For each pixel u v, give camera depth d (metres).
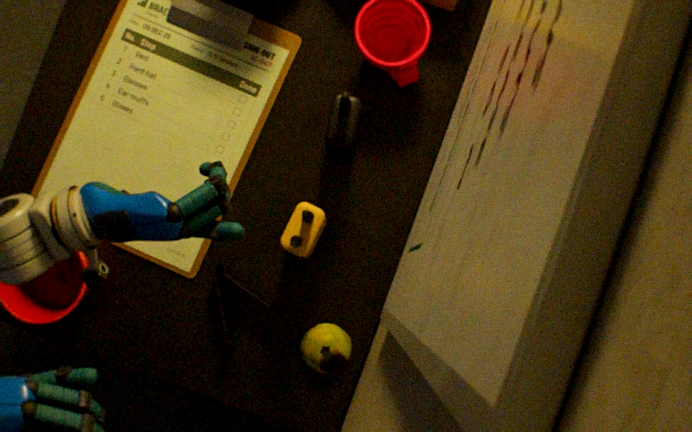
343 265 1.285
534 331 0.237
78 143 1.287
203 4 1.285
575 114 0.283
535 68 0.425
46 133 1.292
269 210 1.289
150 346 1.278
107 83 1.292
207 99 1.292
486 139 0.539
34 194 1.284
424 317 0.526
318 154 1.293
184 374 1.276
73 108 1.291
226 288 1.283
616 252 0.242
